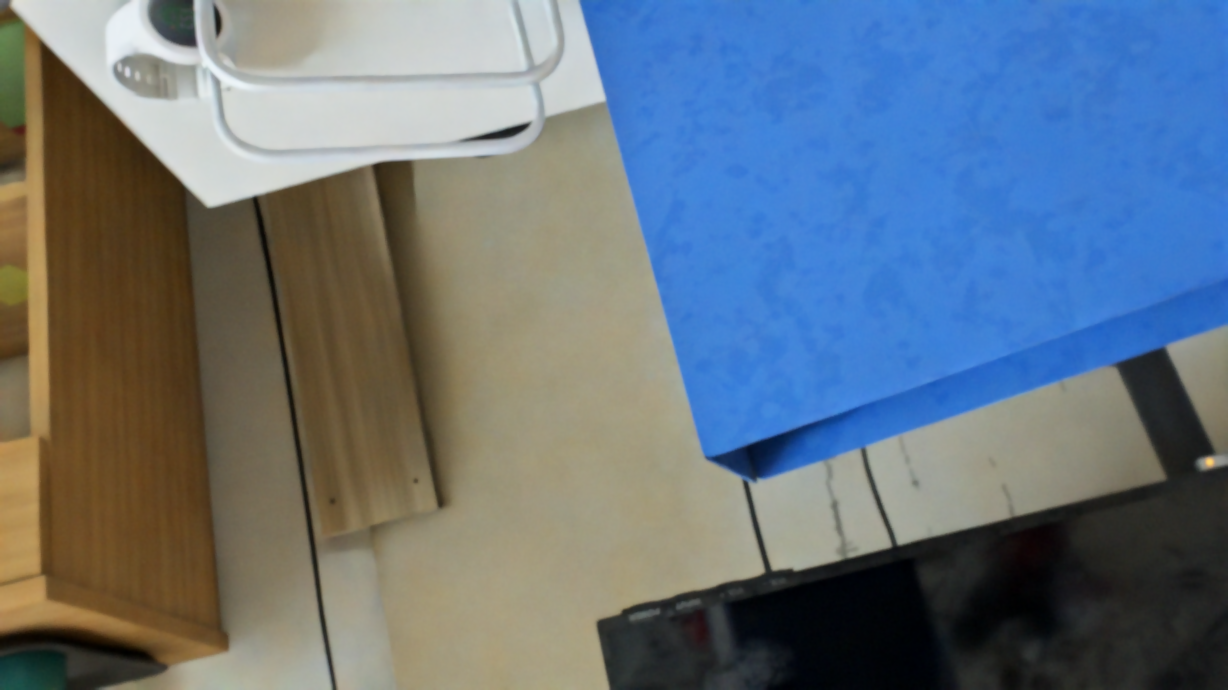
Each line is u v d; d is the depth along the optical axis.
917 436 1.415
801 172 0.543
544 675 1.359
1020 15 0.519
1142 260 0.465
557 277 1.532
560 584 1.394
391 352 1.482
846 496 1.398
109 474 1.239
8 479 1.099
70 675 1.323
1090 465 1.384
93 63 0.657
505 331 1.512
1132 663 0.945
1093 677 0.943
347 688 1.400
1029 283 0.482
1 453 1.110
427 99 0.757
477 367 1.499
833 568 1.012
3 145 1.708
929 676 0.959
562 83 0.774
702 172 0.566
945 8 0.536
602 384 1.475
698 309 0.544
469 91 0.759
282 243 1.535
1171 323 0.521
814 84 0.554
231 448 1.543
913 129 0.525
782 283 0.530
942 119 0.520
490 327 1.516
